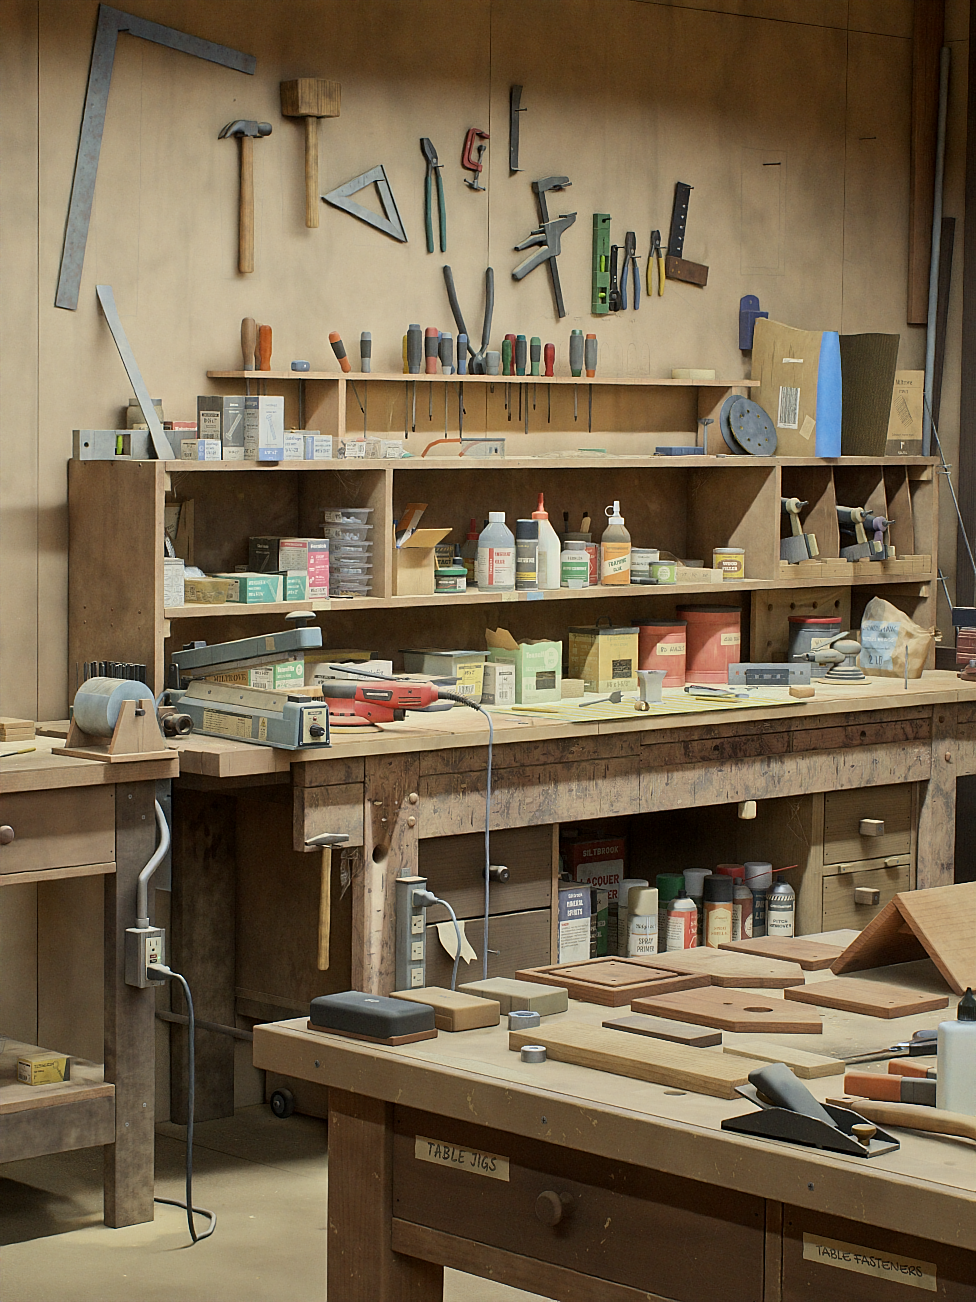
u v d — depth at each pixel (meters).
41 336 6.238
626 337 7.371
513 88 7.053
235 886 6.609
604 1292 3.016
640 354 7.407
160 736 5.694
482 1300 5.302
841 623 7.876
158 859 5.707
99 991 6.441
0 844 5.499
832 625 7.525
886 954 3.627
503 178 7.068
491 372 6.950
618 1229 2.999
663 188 7.424
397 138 6.844
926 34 8.019
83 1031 6.419
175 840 6.519
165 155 6.418
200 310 6.505
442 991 3.334
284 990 6.506
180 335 6.474
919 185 8.039
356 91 6.756
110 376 6.359
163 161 6.415
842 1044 3.211
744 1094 2.815
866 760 7.109
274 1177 6.123
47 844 5.568
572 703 6.790
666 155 7.423
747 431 7.421
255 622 6.645
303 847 5.984
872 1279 2.771
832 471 7.506
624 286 7.333
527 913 6.457
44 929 6.336
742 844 7.210
